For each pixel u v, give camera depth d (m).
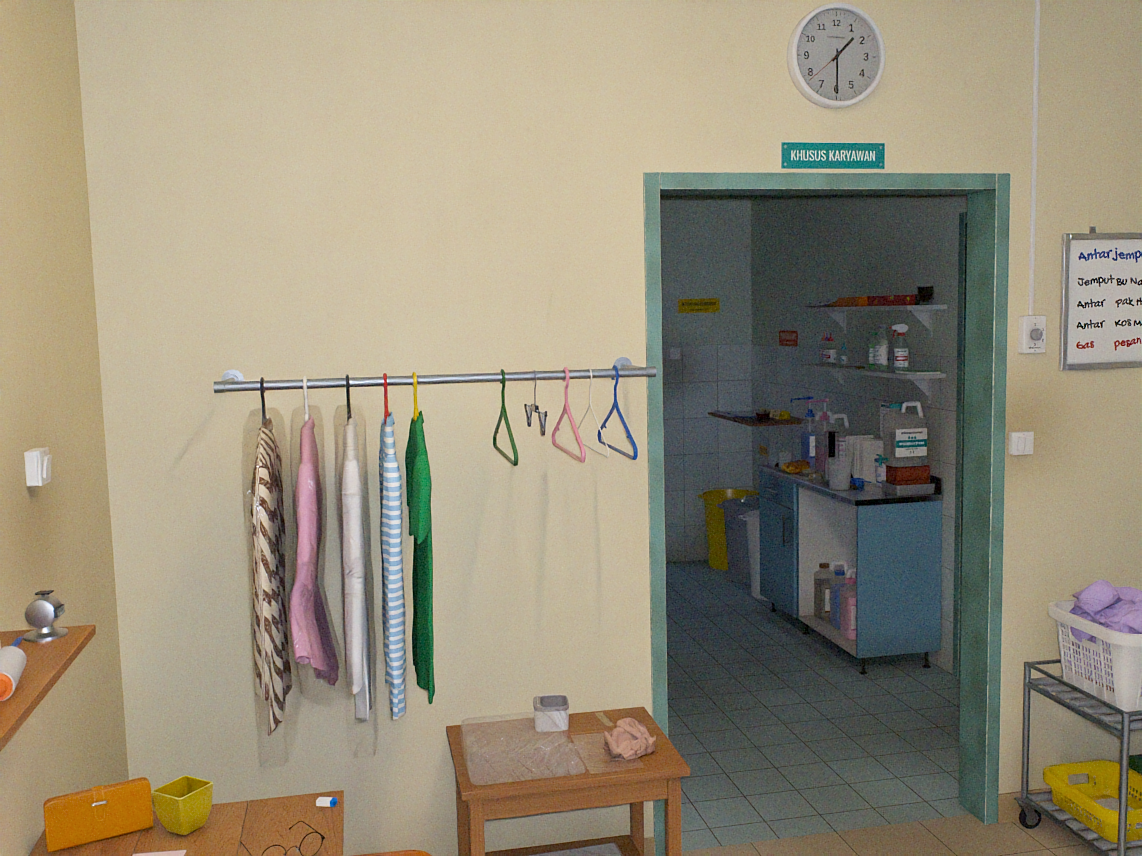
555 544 3.219
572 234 3.137
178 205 2.910
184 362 2.953
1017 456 3.507
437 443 3.117
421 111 3.015
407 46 2.990
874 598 5.061
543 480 3.192
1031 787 3.643
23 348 2.240
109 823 2.147
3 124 2.175
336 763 3.150
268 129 2.938
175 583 3.006
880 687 4.936
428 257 3.059
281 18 2.916
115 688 2.921
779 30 3.202
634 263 3.183
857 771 4.051
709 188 3.199
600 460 3.221
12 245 2.198
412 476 2.801
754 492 7.302
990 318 3.451
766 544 6.097
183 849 2.099
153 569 2.991
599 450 3.218
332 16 2.942
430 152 3.031
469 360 3.112
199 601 3.025
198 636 3.034
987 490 3.510
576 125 3.107
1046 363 3.494
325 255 3.001
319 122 2.963
